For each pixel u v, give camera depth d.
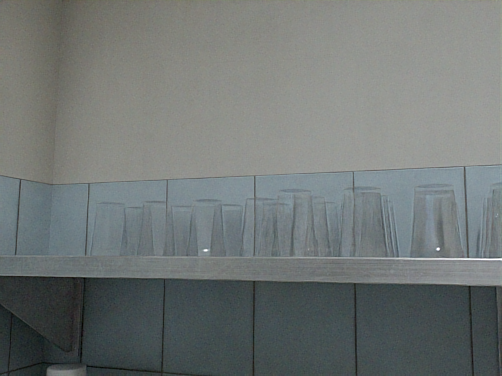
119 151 1.196
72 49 1.272
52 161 1.246
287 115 1.079
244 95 1.115
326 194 1.034
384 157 1.007
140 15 1.222
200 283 1.095
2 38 1.116
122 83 1.215
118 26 1.238
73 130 1.243
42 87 1.223
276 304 1.039
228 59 1.137
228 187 1.101
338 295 1.003
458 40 0.989
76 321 1.169
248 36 1.128
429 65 1.001
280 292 1.040
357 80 1.041
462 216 0.951
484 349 0.914
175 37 1.185
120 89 1.215
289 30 1.100
